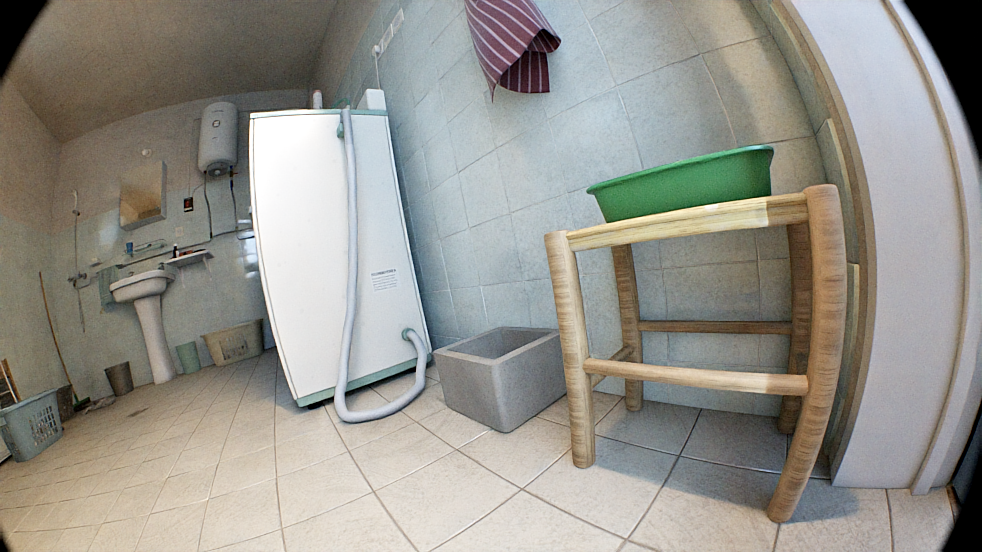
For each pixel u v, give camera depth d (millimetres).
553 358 538
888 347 79
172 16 580
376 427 573
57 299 767
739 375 183
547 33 382
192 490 324
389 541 267
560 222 526
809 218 114
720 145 271
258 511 305
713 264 330
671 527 202
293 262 668
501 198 628
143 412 759
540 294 609
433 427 541
